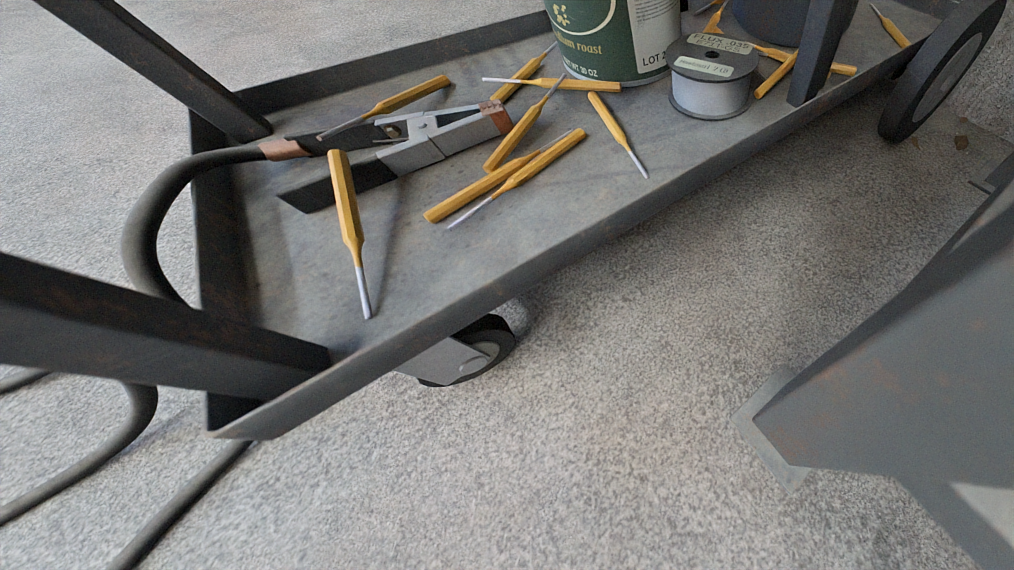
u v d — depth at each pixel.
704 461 0.291
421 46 0.369
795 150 0.525
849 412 0.133
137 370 0.136
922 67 0.403
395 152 0.274
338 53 0.630
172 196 0.231
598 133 0.333
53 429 0.286
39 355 0.116
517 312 0.359
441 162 0.303
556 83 0.348
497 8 0.760
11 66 0.569
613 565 0.252
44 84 0.545
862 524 0.271
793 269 0.403
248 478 0.272
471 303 0.210
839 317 0.370
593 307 0.366
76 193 0.425
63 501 0.260
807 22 0.305
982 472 0.089
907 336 0.082
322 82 0.338
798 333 0.358
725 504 0.274
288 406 0.174
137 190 0.432
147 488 0.266
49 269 0.118
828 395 0.139
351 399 0.307
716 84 0.321
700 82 0.321
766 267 0.403
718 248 0.416
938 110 0.601
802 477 0.282
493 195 0.274
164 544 0.249
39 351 0.115
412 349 0.203
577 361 0.333
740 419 0.305
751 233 0.431
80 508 0.258
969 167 0.518
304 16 0.705
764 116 0.360
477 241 0.257
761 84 0.373
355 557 0.249
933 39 0.392
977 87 0.551
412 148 0.280
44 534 0.249
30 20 0.654
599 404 0.312
